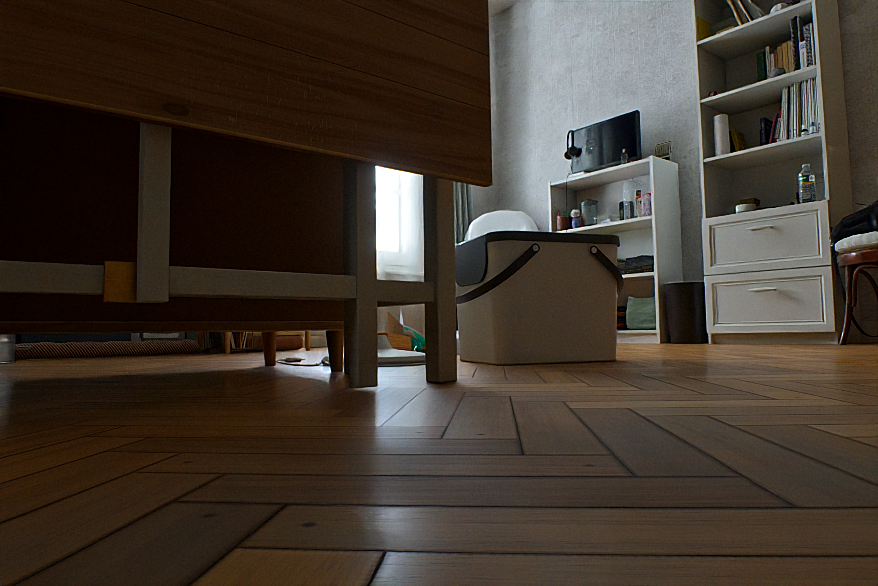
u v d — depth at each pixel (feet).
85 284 2.328
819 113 9.098
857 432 1.597
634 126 11.742
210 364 5.833
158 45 2.334
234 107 2.519
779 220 9.160
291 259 4.262
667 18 11.994
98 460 1.401
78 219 3.424
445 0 3.329
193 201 3.848
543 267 5.069
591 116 13.378
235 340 9.652
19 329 3.211
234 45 2.534
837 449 1.387
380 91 3.007
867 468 1.196
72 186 3.413
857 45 9.401
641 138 12.390
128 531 0.890
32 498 1.073
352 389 3.088
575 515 0.942
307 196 4.372
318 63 2.790
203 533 0.880
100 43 2.201
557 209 13.005
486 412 2.148
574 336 5.155
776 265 9.152
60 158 3.382
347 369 4.165
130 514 0.975
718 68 10.791
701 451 1.404
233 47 2.530
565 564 0.745
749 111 10.613
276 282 2.723
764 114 10.411
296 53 2.719
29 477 1.234
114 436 1.735
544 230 14.344
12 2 2.029
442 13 3.308
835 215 8.788
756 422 1.806
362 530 0.887
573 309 5.157
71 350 8.057
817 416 1.894
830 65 9.105
